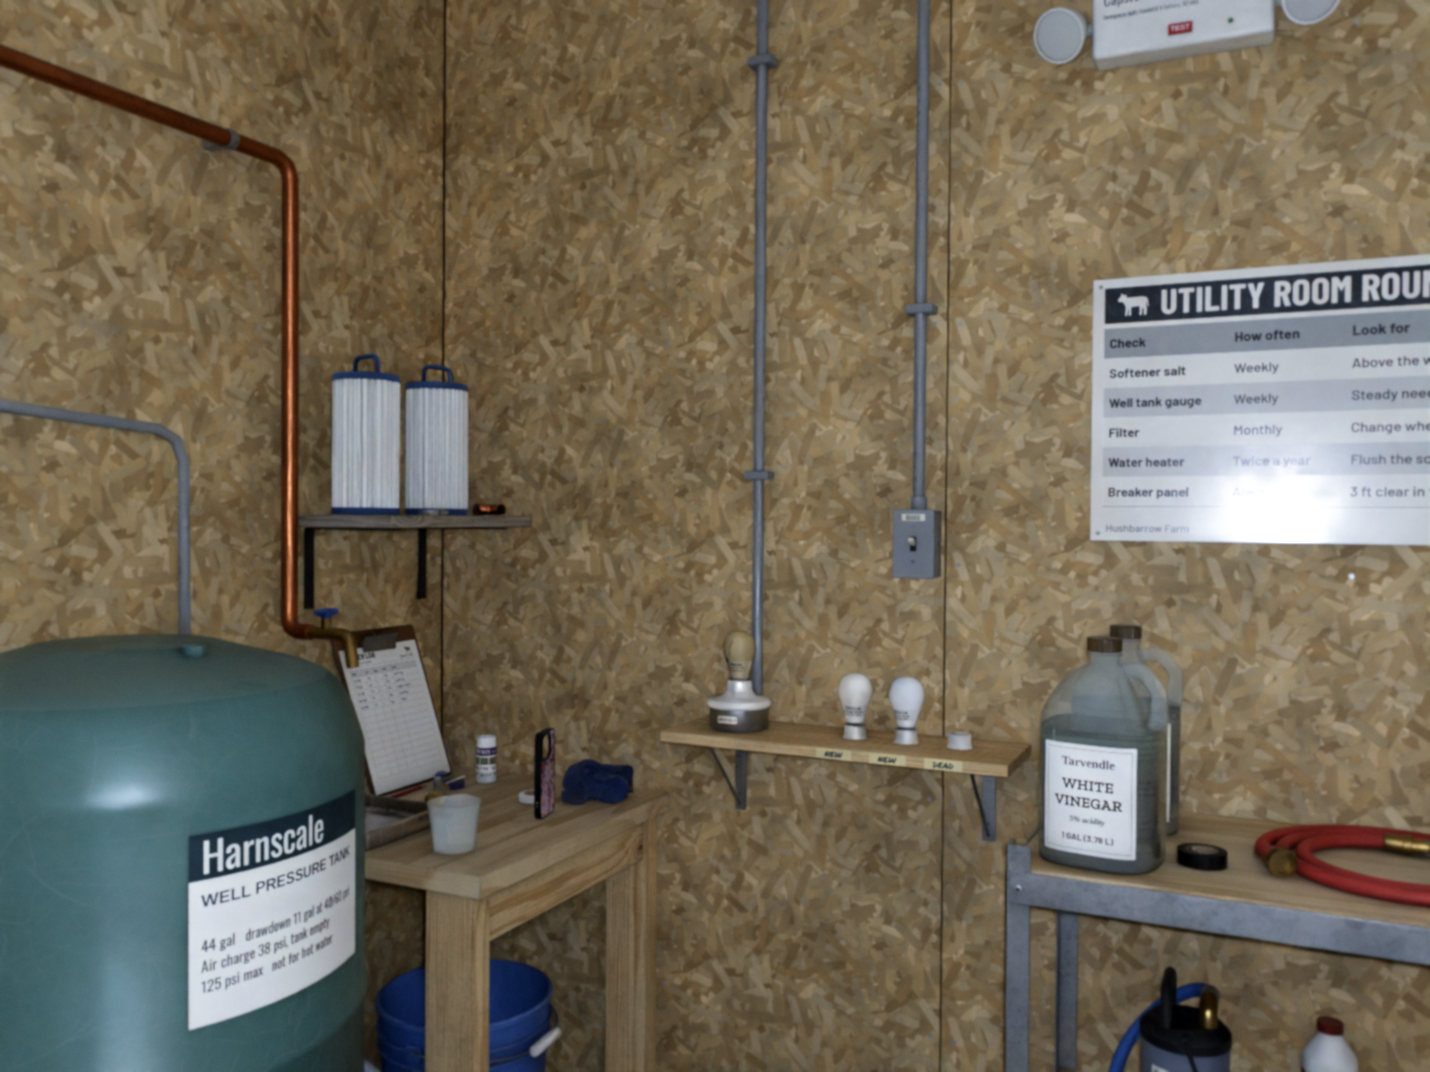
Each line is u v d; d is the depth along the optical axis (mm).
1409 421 1672
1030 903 1483
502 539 2374
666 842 2214
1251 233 1764
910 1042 2009
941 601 1978
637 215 2230
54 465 1661
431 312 2400
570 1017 2313
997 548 1936
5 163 1591
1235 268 1774
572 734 2305
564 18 2298
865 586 2037
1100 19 1798
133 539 1778
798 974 2099
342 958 1363
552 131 2312
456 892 1683
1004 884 1936
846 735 1948
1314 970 1736
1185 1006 1641
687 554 2189
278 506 2037
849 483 2048
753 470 2096
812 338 2076
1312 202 1728
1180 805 1815
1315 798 1734
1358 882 1392
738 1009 2152
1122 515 1844
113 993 1149
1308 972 1740
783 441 2102
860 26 2032
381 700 2206
